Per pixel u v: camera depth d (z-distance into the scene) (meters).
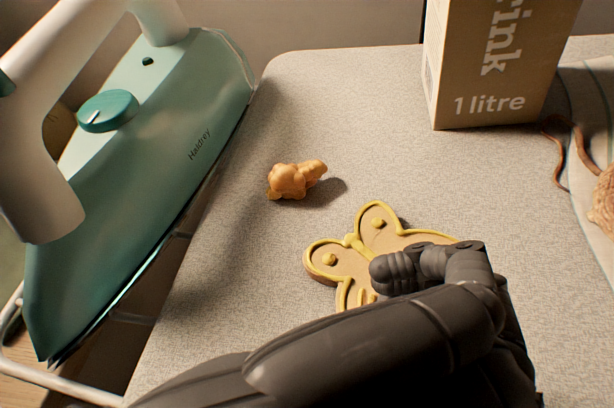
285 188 0.252
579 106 0.274
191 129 0.291
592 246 0.208
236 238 0.253
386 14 0.432
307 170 0.255
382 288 0.143
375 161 0.276
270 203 0.268
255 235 0.252
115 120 0.254
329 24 0.454
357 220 0.232
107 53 0.551
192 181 0.296
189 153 0.290
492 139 0.270
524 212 0.230
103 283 0.244
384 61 0.352
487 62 0.239
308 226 0.250
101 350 0.432
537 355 0.181
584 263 0.204
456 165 0.261
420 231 0.220
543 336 0.185
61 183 0.214
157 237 0.274
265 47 0.495
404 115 0.301
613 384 0.169
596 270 0.201
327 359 0.071
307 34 0.469
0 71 0.182
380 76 0.338
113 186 0.244
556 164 0.248
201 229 0.264
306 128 0.311
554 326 0.187
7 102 0.187
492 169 0.254
